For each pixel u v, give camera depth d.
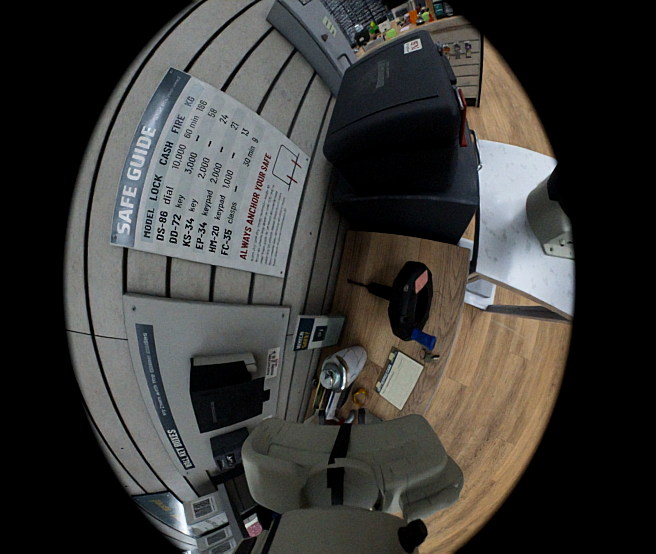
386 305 0.391
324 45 0.168
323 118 0.346
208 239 0.207
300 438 0.097
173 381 0.159
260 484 0.052
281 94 0.221
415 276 0.225
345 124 0.187
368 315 0.432
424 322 0.272
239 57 0.114
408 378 0.305
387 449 0.072
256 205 0.267
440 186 0.177
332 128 0.213
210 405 0.158
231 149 0.192
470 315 0.621
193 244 0.186
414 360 0.303
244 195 0.241
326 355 0.542
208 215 0.197
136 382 0.096
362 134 0.168
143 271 0.119
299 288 0.420
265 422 0.113
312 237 0.418
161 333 0.144
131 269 0.098
